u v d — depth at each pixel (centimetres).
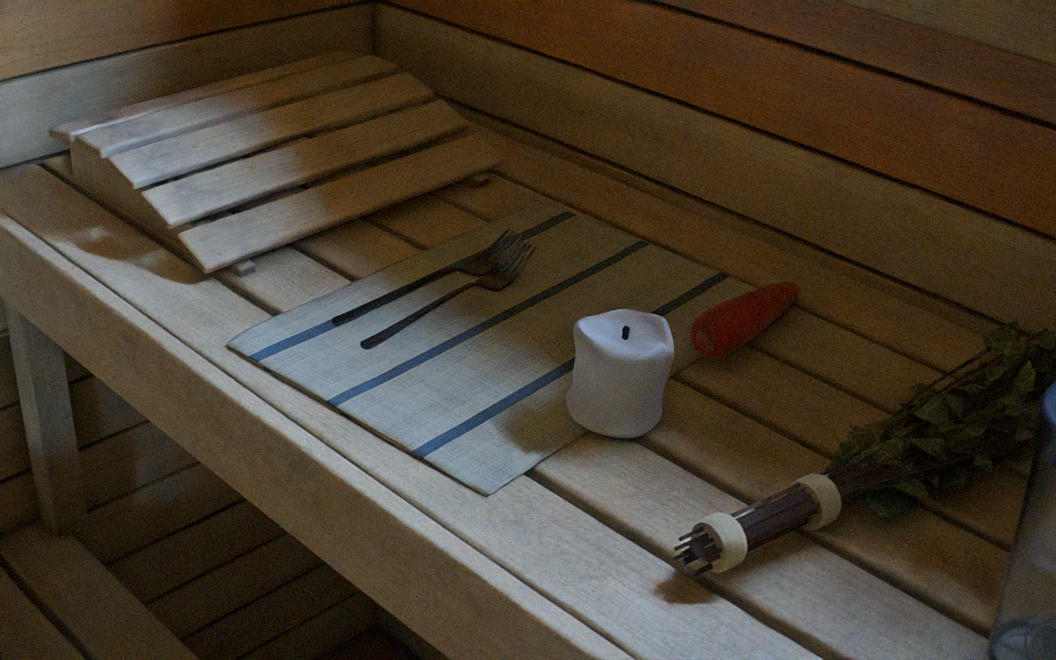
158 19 137.7
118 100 138.0
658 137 132.9
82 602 138.4
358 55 143.0
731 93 124.3
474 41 148.3
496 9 144.0
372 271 113.8
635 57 131.7
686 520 84.4
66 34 130.4
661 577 79.2
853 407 97.5
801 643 75.5
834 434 94.1
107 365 109.7
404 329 104.5
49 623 135.1
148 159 116.3
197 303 107.2
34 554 145.0
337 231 120.7
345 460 88.7
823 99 116.9
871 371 102.5
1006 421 96.6
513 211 126.5
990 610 77.3
